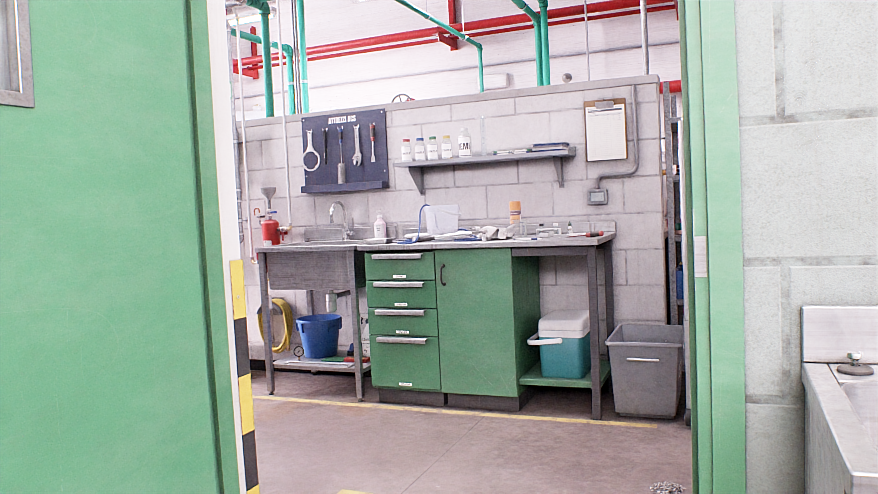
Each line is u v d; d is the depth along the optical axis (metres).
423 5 7.438
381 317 3.832
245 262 4.855
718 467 1.014
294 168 4.644
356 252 3.976
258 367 4.869
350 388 4.262
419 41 7.326
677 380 3.327
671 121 3.836
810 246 0.952
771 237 0.971
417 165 4.078
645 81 3.740
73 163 1.089
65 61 1.077
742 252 0.982
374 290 3.836
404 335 3.786
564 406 3.670
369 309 3.857
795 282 0.963
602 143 3.828
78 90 1.099
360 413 3.732
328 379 4.514
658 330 3.750
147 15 1.231
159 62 1.256
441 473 2.840
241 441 1.558
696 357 1.023
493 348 3.593
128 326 1.181
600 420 3.407
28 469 1.004
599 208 3.891
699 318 1.016
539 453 3.008
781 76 0.950
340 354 4.392
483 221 4.160
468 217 4.195
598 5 6.309
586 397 3.813
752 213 0.978
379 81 7.703
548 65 6.333
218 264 1.455
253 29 8.242
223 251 1.521
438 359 3.718
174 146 1.286
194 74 1.400
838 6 0.917
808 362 0.953
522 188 4.053
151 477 1.216
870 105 0.911
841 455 0.625
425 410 3.727
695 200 1.006
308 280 4.061
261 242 4.790
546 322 3.568
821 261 0.948
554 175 3.976
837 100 0.926
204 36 1.428
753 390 0.994
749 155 0.974
